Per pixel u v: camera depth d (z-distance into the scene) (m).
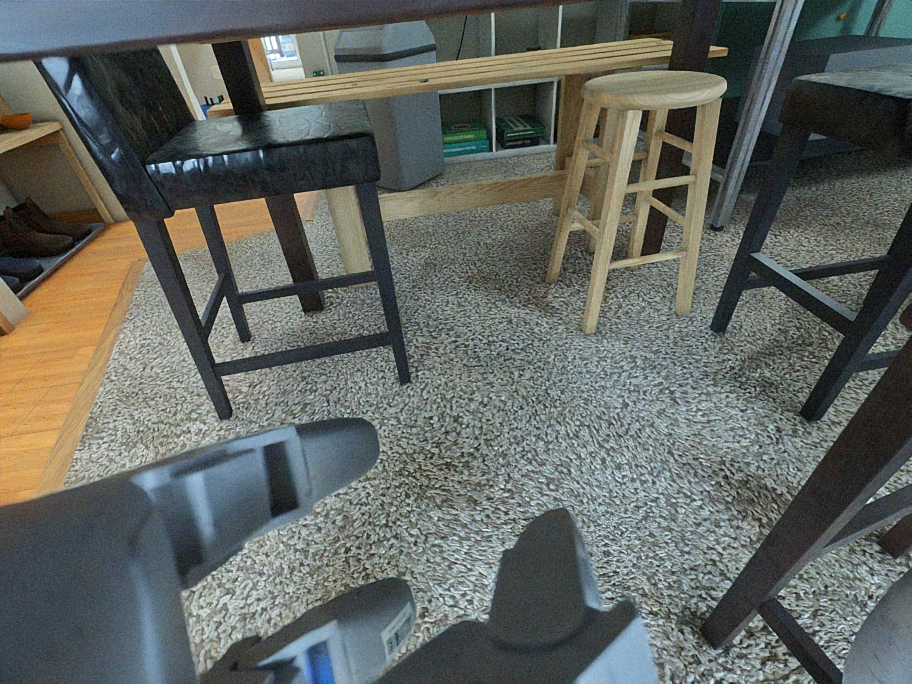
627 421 1.028
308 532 0.877
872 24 2.326
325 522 0.891
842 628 0.680
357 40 2.010
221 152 0.776
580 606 0.061
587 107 1.144
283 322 1.473
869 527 0.540
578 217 1.273
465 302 1.476
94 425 1.165
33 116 2.030
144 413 1.185
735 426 0.992
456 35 2.607
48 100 2.000
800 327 1.236
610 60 1.293
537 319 1.368
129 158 0.743
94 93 0.684
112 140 0.723
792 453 0.926
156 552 0.064
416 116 2.209
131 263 1.934
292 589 0.794
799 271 1.159
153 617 0.055
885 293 0.782
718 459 0.929
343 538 0.862
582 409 1.068
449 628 0.063
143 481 0.090
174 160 0.768
